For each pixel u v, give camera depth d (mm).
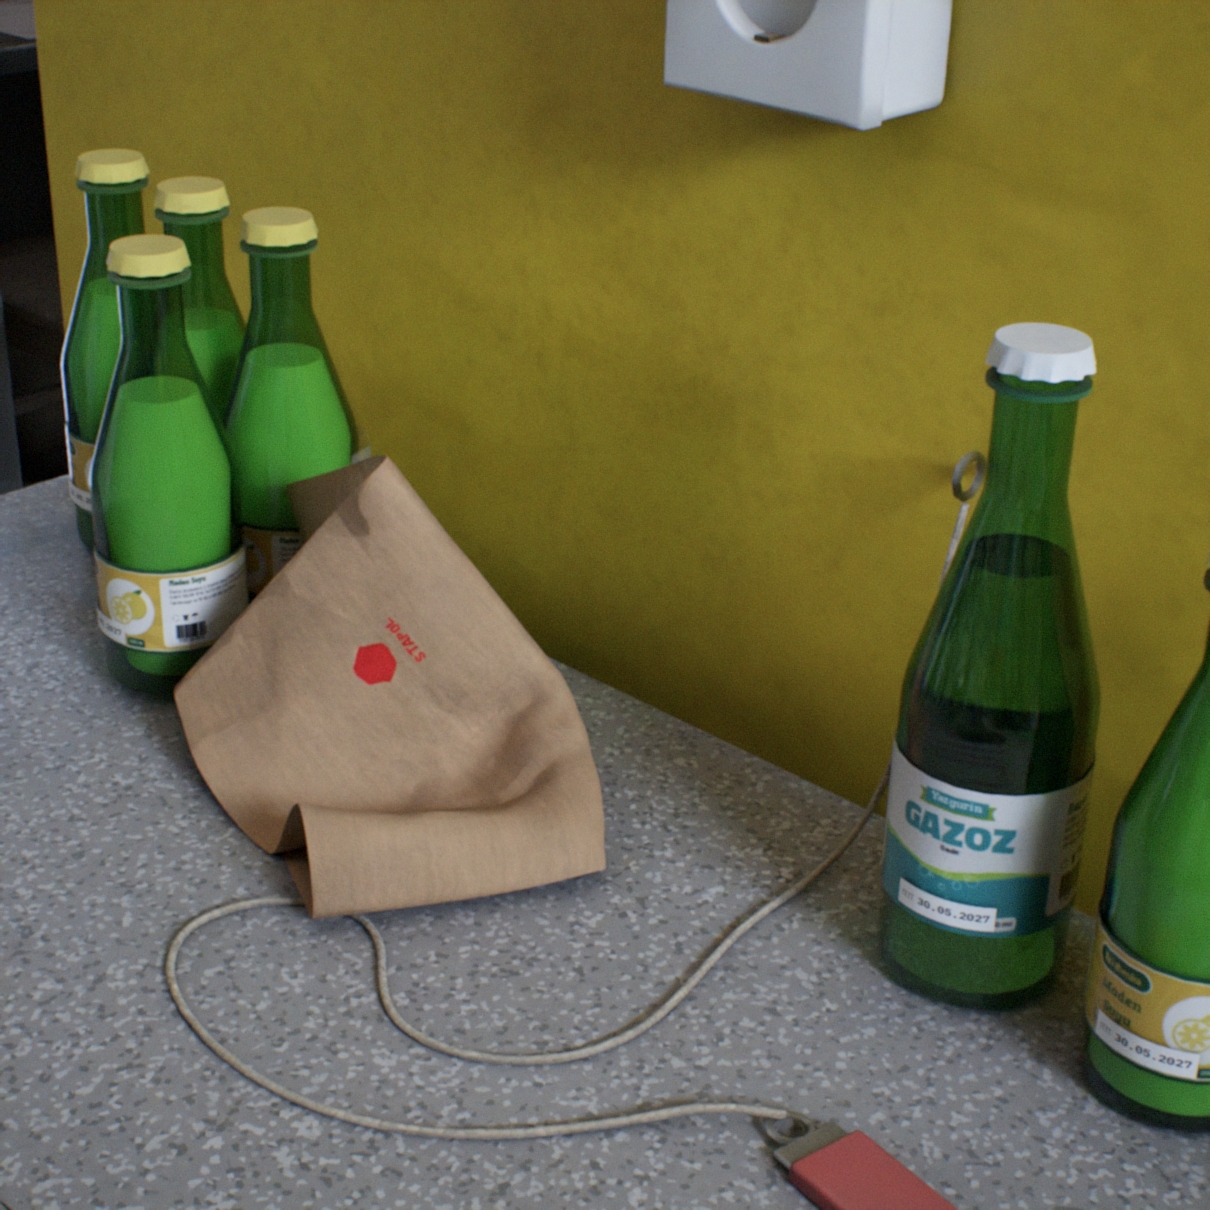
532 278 799
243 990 631
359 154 849
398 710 715
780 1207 551
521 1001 629
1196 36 579
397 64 816
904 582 715
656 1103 588
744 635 778
